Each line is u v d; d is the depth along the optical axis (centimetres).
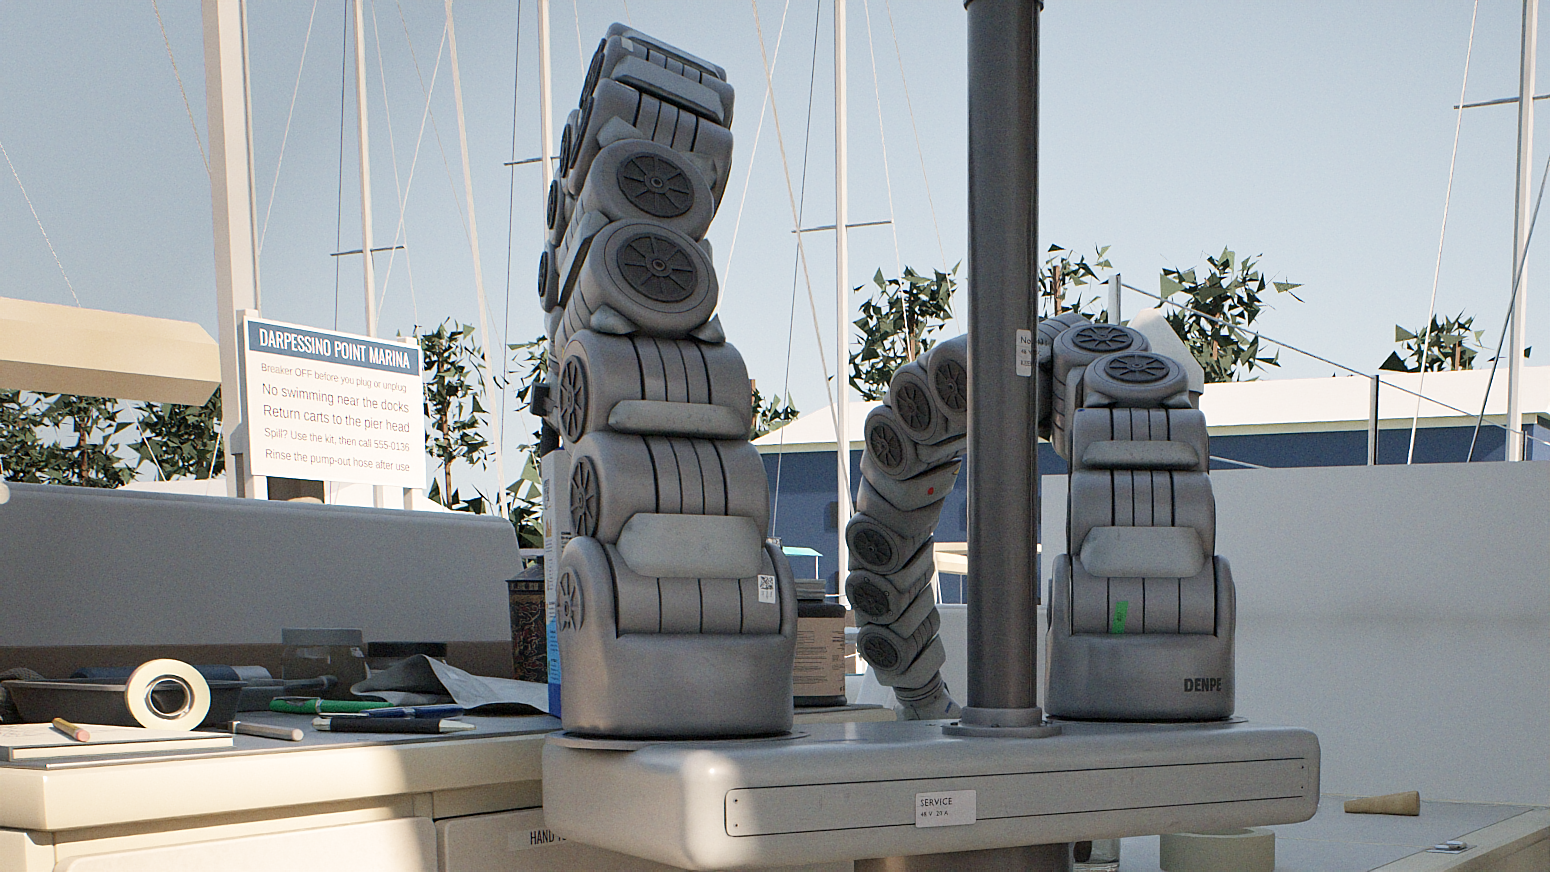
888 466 196.4
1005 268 133.1
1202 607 154.6
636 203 134.1
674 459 129.7
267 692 172.2
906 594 211.8
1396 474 305.2
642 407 129.2
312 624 189.3
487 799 145.0
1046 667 158.8
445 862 139.6
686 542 129.1
